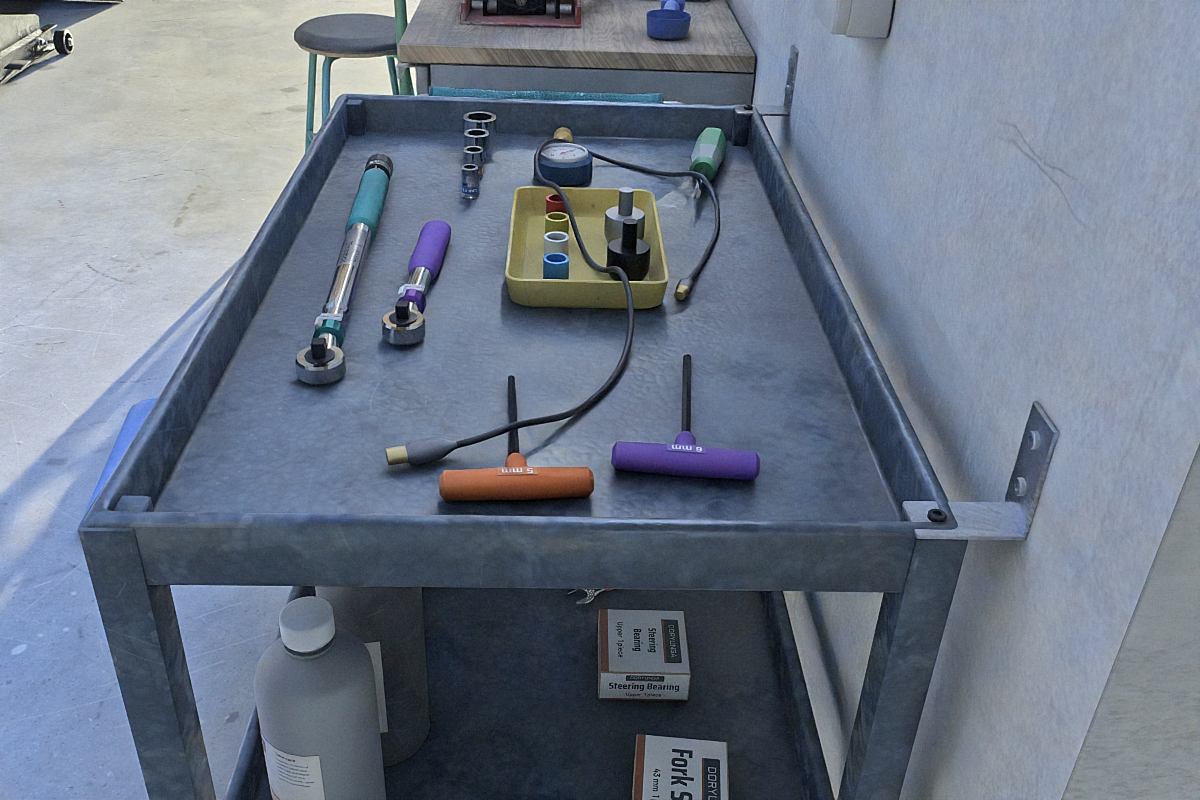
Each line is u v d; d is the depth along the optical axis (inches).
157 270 109.85
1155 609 18.84
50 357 94.72
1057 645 21.67
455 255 37.47
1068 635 21.22
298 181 38.78
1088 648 20.43
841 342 31.69
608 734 36.98
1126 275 19.31
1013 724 23.66
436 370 30.88
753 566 23.41
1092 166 20.61
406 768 35.50
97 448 83.56
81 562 72.55
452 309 34.07
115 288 106.17
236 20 196.53
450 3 62.68
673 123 48.27
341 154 45.46
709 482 26.81
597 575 23.43
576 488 25.60
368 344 32.00
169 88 160.95
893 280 32.56
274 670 28.56
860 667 35.31
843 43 38.89
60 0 203.48
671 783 33.95
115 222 119.43
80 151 137.43
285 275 35.66
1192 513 17.76
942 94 28.73
